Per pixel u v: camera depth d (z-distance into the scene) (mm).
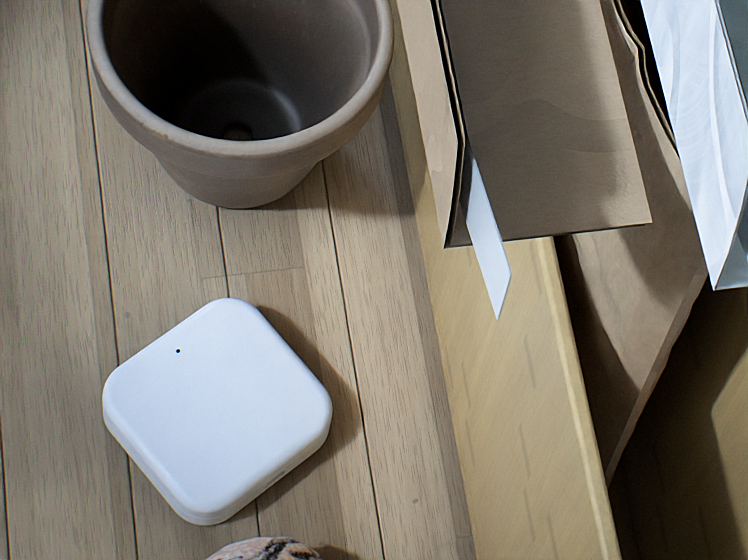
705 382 723
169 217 879
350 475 837
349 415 849
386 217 893
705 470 732
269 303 867
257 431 819
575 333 711
